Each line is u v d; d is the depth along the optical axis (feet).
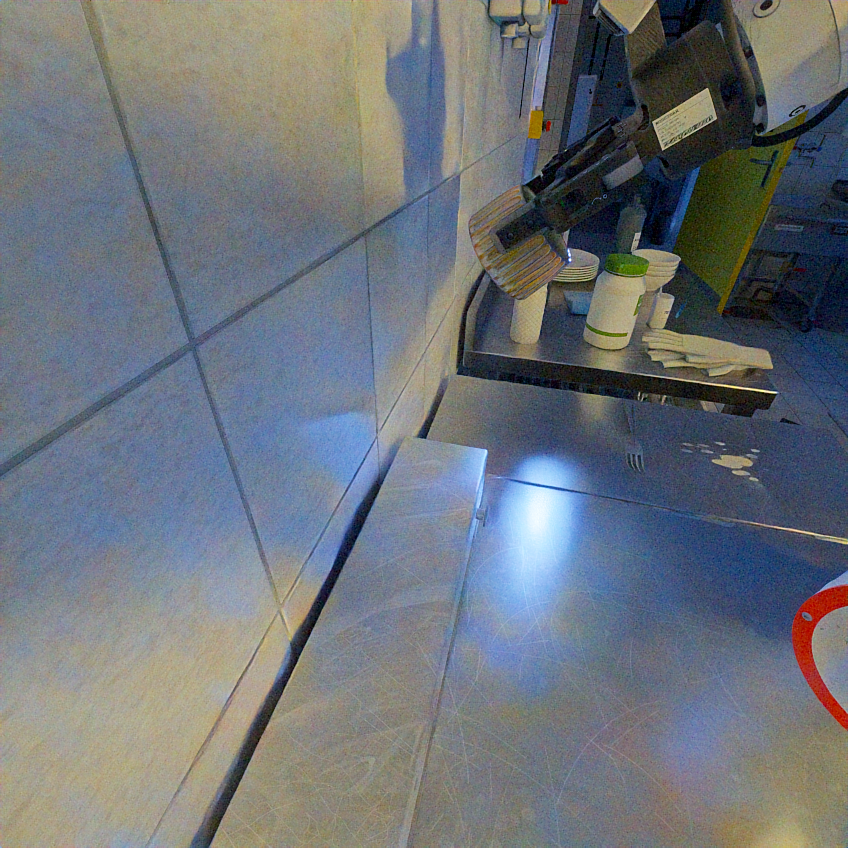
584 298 3.532
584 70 21.295
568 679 1.225
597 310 2.862
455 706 1.165
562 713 1.155
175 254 0.533
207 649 0.732
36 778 0.460
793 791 1.022
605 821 0.977
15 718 0.429
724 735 1.117
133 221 0.470
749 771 1.054
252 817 0.788
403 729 0.907
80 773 0.516
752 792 1.021
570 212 0.983
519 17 2.124
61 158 0.388
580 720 1.142
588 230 17.953
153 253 0.502
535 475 1.893
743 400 2.636
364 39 0.916
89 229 0.425
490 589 1.449
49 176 0.381
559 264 1.130
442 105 1.598
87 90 0.399
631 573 1.508
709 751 1.088
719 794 1.018
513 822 0.974
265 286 0.726
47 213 0.385
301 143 0.756
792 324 10.539
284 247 0.761
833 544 1.621
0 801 0.425
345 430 1.191
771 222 9.129
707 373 2.677
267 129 0.661
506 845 0.942
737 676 1.236
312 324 0.907
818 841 0.949
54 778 0.482
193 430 0.615
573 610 1.394
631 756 1.078
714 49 0.793
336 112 0.856
